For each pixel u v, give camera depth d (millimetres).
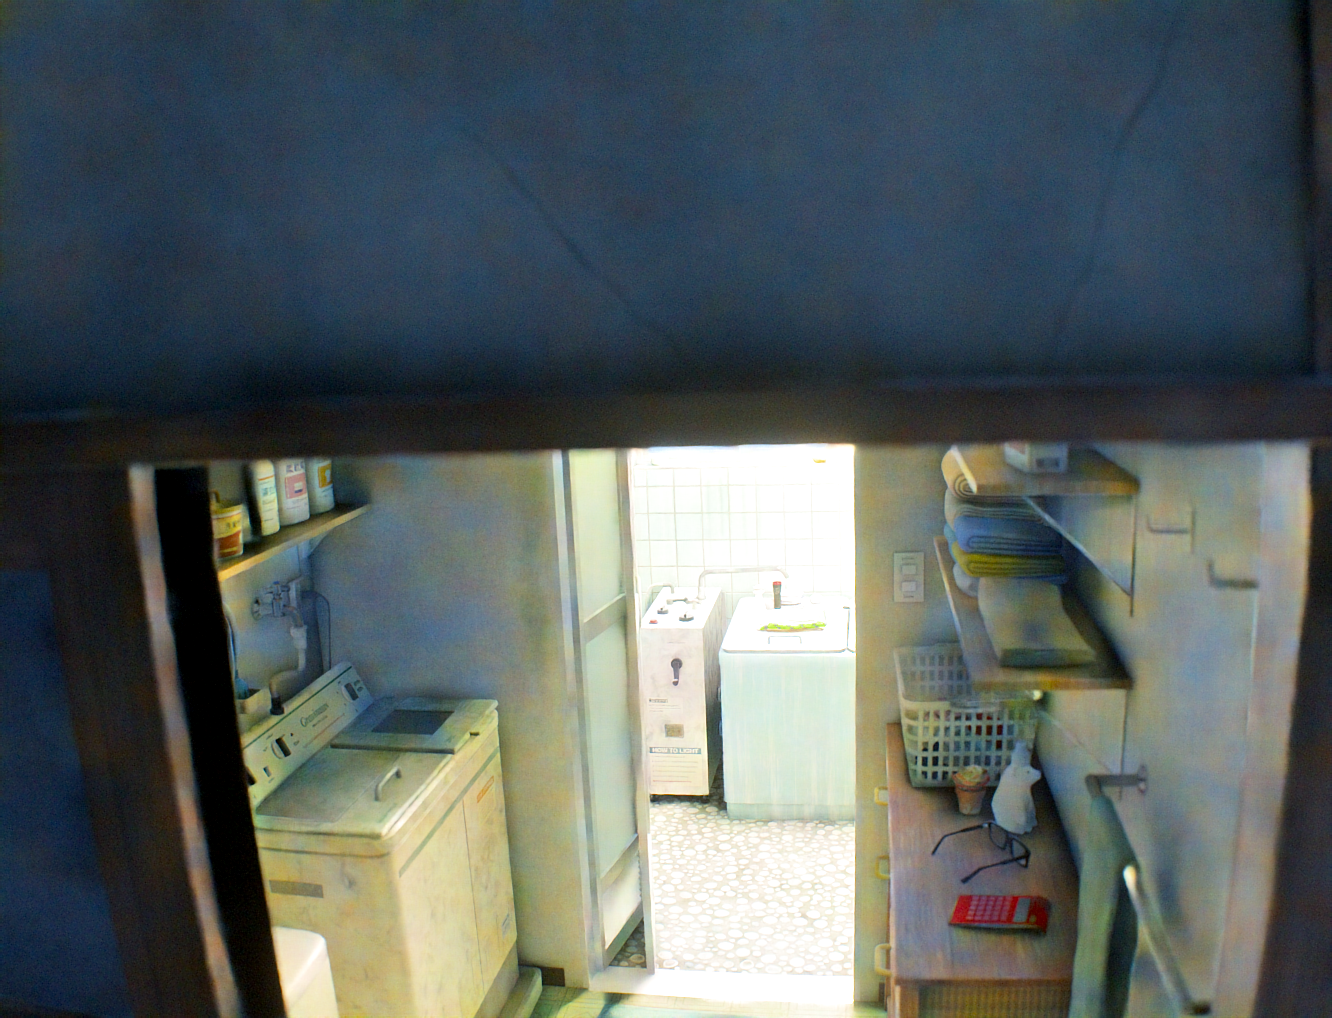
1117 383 702
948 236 761
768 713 3983
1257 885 827
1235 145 717
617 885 3228
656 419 753
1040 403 711
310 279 840
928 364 780
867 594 2739
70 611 871
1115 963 1409
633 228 795
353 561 2941
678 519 4625
